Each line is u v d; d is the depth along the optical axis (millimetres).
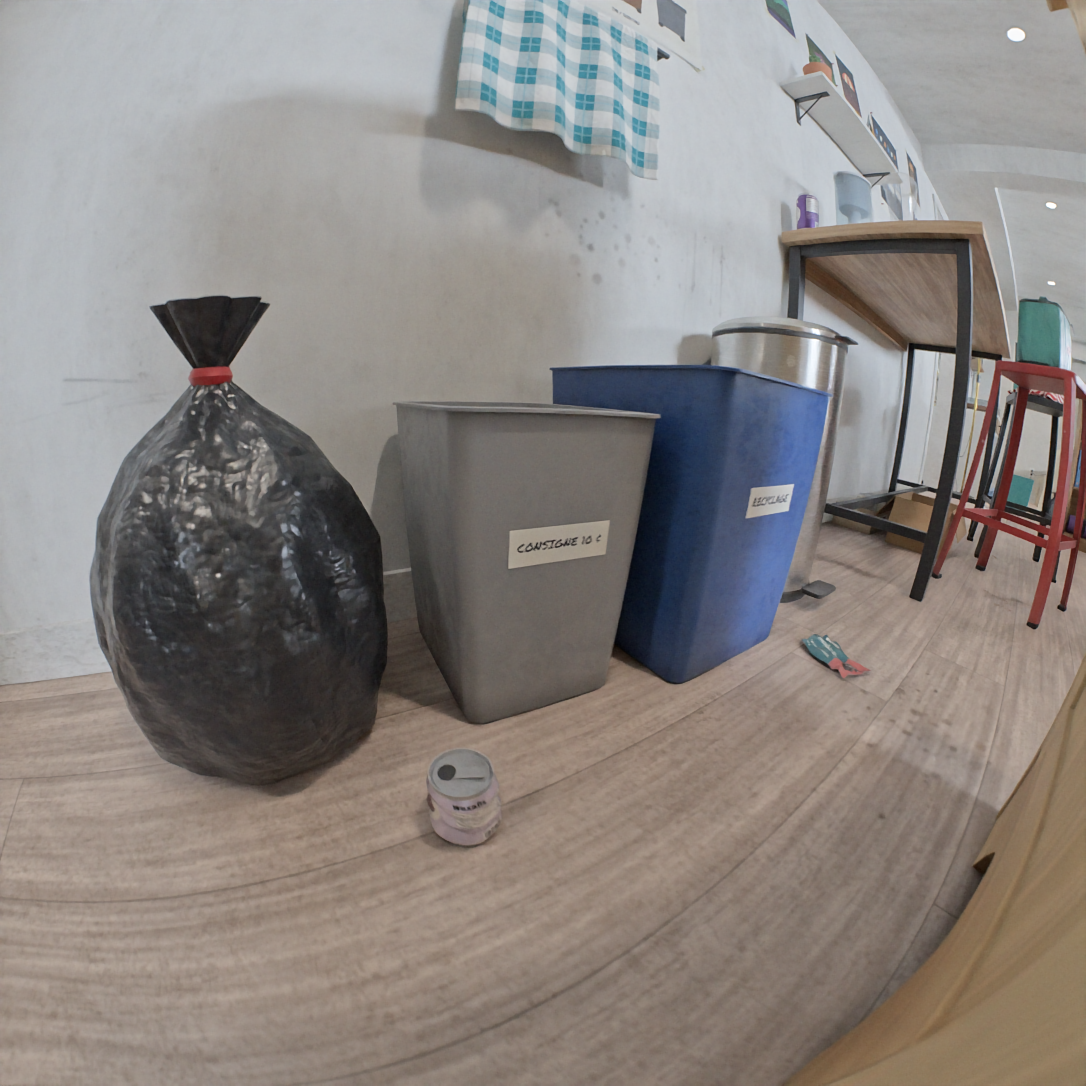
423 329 626
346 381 590
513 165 604
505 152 589
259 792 365
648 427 467
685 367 476
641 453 475
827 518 1568
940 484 793
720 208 860
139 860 246
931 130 1390
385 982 217
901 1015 90
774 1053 153
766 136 874
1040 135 752
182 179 368
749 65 768
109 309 377
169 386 458
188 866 263
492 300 667
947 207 1944
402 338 614
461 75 445
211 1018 144
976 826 291
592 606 519
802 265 993
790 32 799
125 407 431
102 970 129
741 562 570
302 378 556
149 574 268
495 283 660
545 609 486
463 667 476
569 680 546
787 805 382
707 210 841
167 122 313
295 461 375
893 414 1819
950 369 2664
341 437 611
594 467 452
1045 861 85
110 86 221
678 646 573
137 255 374
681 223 815
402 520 700
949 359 2650
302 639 340
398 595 720
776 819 367
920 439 2258
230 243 441
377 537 454
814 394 550
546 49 471
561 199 667
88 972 119
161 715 293
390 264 568
